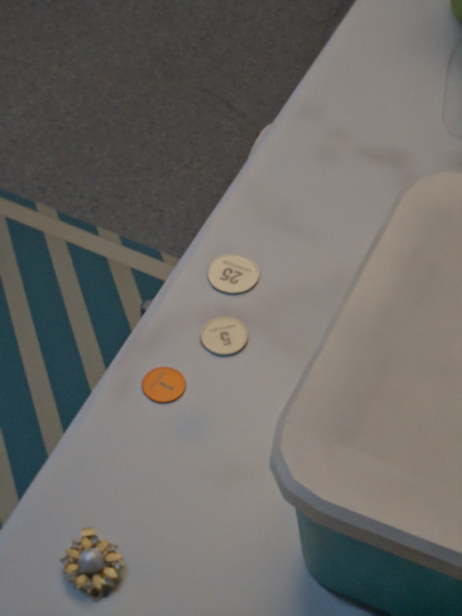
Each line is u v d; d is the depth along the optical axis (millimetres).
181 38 2228
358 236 561
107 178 1978
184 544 454
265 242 557
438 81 637
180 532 458
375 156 597
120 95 2117
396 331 416
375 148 601
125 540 455
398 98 627
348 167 591
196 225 1912
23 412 1664
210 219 568
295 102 623
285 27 2257
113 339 1752
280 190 580
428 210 452
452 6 675
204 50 2205
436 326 420
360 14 675
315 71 641
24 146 2027
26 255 1856
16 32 2237
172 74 2157
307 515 377
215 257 550
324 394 396
